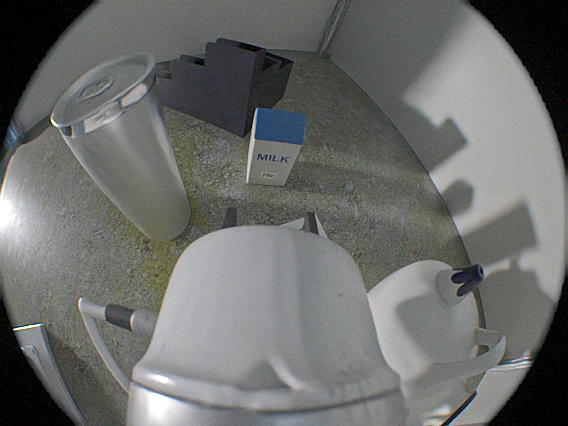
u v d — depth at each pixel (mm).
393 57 277
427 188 305
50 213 152
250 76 170
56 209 157
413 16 180
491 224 220
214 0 215
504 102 129
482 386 164
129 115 63
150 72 60
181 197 156
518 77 78
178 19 224
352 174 269
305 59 391
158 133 91
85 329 126
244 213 215
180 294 52
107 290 151
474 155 222
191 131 241
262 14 284
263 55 158
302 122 167
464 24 107
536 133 93
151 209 125
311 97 322
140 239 179
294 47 397
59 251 143
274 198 229
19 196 132
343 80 383
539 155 100
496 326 205
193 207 205
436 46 186
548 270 101
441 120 256
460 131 231
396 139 335
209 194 214
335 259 65
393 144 325
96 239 165
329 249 67
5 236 99
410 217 267
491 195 211
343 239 229
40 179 157
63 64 135
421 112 287
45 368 67
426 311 111
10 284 84
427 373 85
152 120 80
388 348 103
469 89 179
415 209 276
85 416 70
